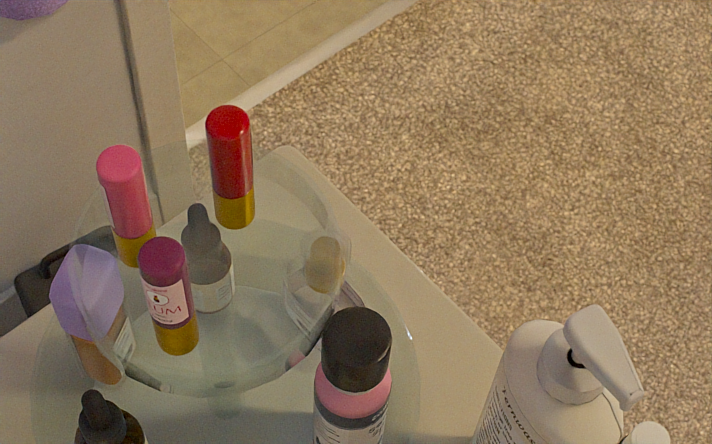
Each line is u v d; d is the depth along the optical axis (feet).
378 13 6.149
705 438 4.952
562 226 5.501
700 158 5.754
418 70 5.963
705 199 5.623
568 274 5.364
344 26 6.101
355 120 5.776
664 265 5.412
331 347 1.794
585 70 6.019
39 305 4.267
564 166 5.686
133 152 1.610
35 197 4.581
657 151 5.763
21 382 2.299
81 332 2.019
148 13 4.211
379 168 5.630
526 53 6.059
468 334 2.404
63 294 1.941
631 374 1.566
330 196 2.568
